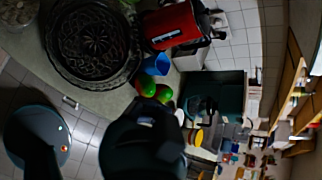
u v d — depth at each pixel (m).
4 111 0.520
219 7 0.499
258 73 0.747
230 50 0.701
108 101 0.355
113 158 0.072
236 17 0.504
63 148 0.720
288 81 0.502
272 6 0.360
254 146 1.886
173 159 0.073
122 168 0.066
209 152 1.094
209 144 1.081
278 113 0.725
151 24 0.375
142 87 0.371
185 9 0.307
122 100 0.392
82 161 1.033
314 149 0.882
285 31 0.420
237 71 0.829
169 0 0.475
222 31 0.589
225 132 1.496
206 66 0.919
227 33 0.583
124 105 0.398
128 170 0.063
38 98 0.760
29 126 0.552
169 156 0.071
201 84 0.608
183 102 0.614
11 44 0.148
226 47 0.695
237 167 2.245
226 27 0.555
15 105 0.601
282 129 1.070
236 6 0.455
